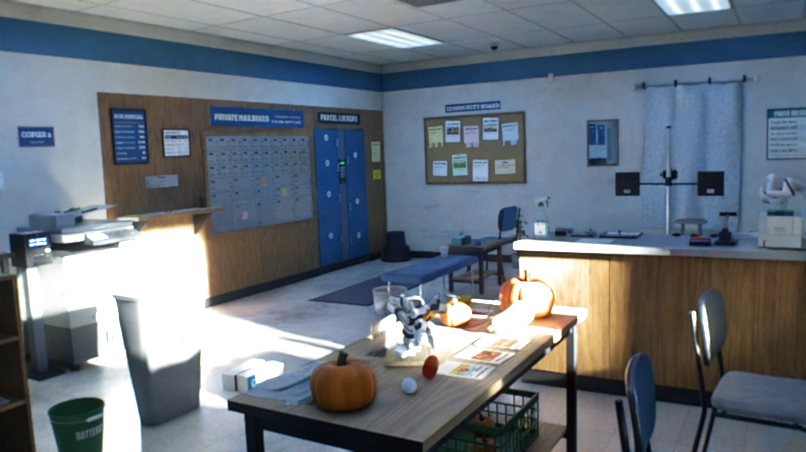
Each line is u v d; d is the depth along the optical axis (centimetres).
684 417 354.5
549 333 255.1
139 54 592.3
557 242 403.3
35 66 508.9
